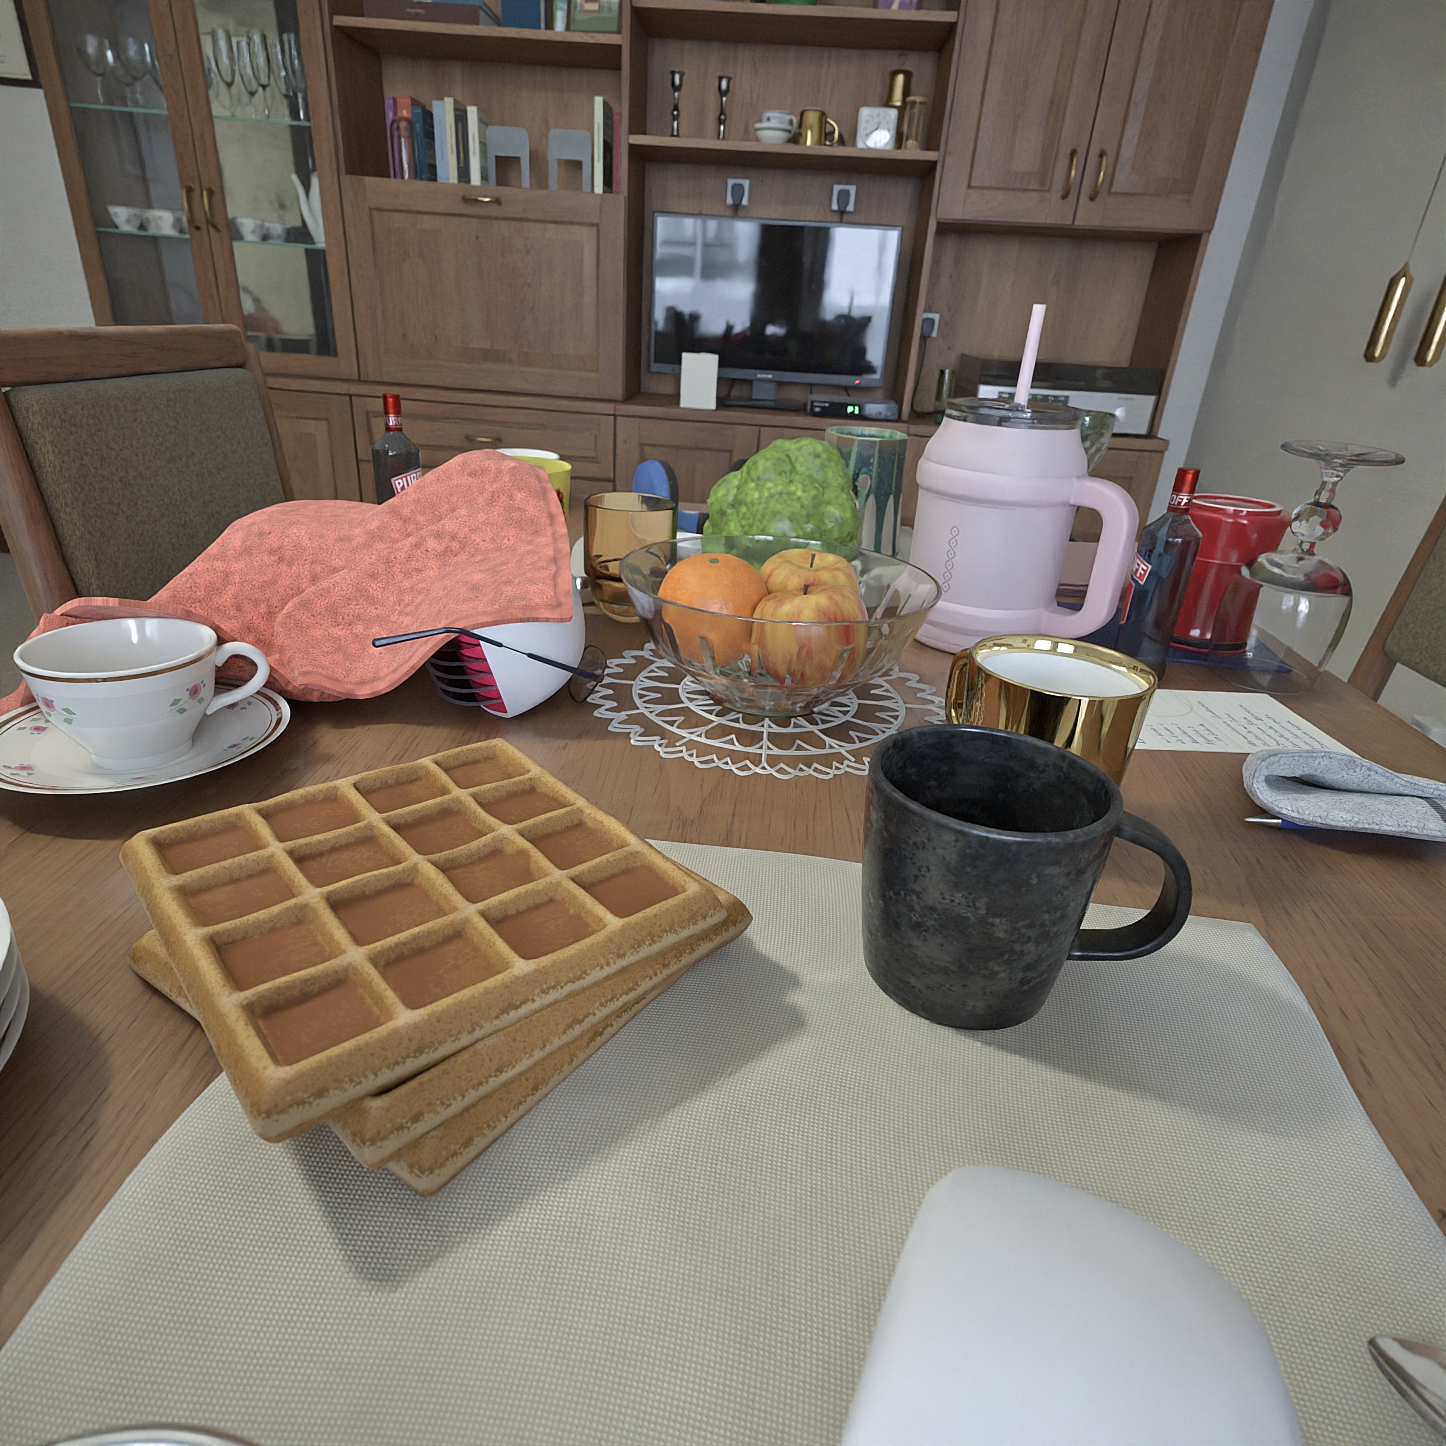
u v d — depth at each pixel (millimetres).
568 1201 274
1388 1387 242
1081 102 2429
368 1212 268
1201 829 502
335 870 348
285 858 342
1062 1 2351
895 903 338
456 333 2774
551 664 561
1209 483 2926
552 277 2691
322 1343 235
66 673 435
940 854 316
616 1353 237
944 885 319
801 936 394
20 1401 221
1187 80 2396
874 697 647
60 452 727
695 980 365
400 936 306
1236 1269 268
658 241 2763
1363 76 2347
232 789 481
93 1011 334
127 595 794
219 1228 261
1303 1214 286
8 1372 227
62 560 738
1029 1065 335
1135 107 2430
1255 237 2794
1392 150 2201
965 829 307
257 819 365
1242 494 2716
